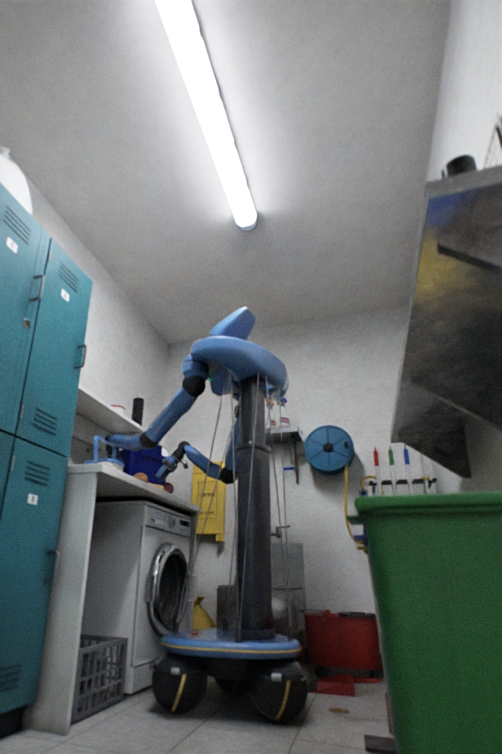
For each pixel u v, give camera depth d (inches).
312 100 74.84
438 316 44.40
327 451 115.64
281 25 64.83
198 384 79.89
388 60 68.80
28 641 56.75
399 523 24.85
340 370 129.84
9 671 53.40
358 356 129.35
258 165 86.88
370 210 96.67
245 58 69.07
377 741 50.73
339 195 93.13
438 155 77.18
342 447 114.93
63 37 67.02
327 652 92.00
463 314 43.96
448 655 22.39
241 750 51.95
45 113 78.18
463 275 38.41
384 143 81.83
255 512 72.69
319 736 57.35
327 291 124.13
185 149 84.05
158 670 64.91
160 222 101.56
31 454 60.19
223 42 67.08
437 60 68.62
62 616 60.42
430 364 54.17
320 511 118.82
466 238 33.41
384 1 61.83
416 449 78.60
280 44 67.13
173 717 63.42
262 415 81.14
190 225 102.18
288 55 68.51
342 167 86.81
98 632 78.37
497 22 46.57
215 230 103.45
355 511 115.82
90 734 55.77
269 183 90.77
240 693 74.97
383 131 79.66
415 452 115.50
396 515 25.02
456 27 60.62
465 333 47.27
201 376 80.89
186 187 92.24
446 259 36.58
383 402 122.54
